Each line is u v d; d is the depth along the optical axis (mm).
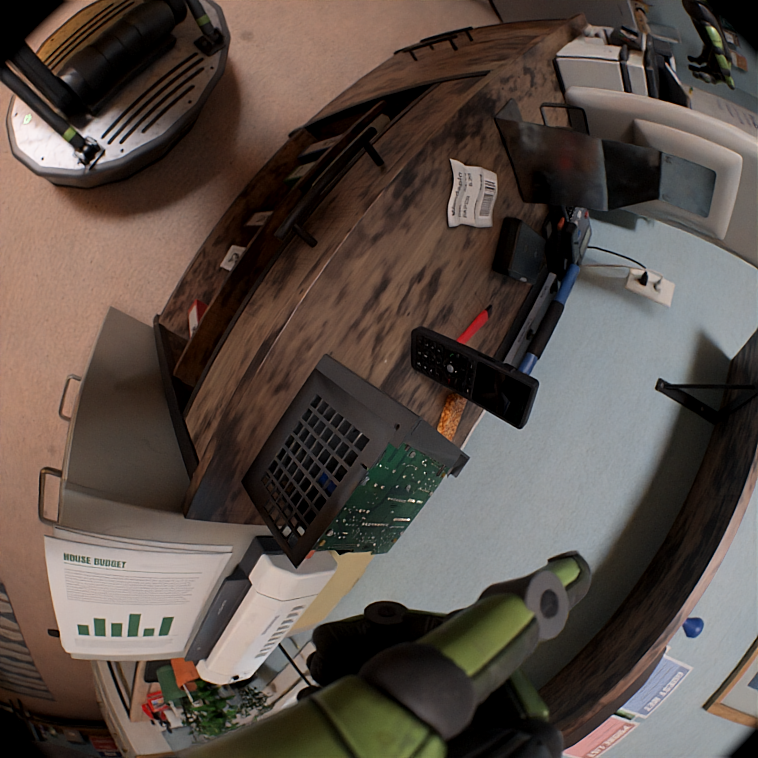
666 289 452
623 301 510
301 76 597
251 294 338
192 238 681
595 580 387
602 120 197
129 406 335
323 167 434
